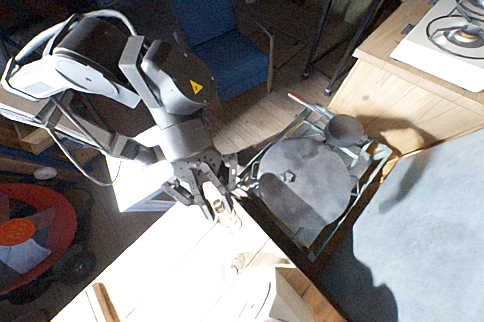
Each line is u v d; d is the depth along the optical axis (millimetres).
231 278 431
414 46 540
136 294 433
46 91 205
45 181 1297
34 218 1073
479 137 491
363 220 680
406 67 597
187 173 225
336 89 1667
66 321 405
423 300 311
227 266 442
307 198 694
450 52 502
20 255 903
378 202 686
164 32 2336
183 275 442
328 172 732
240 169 1401
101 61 146
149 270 453
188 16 1345
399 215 529
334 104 945
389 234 504
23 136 1096
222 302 412
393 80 641
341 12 2036
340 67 1308
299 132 1000
